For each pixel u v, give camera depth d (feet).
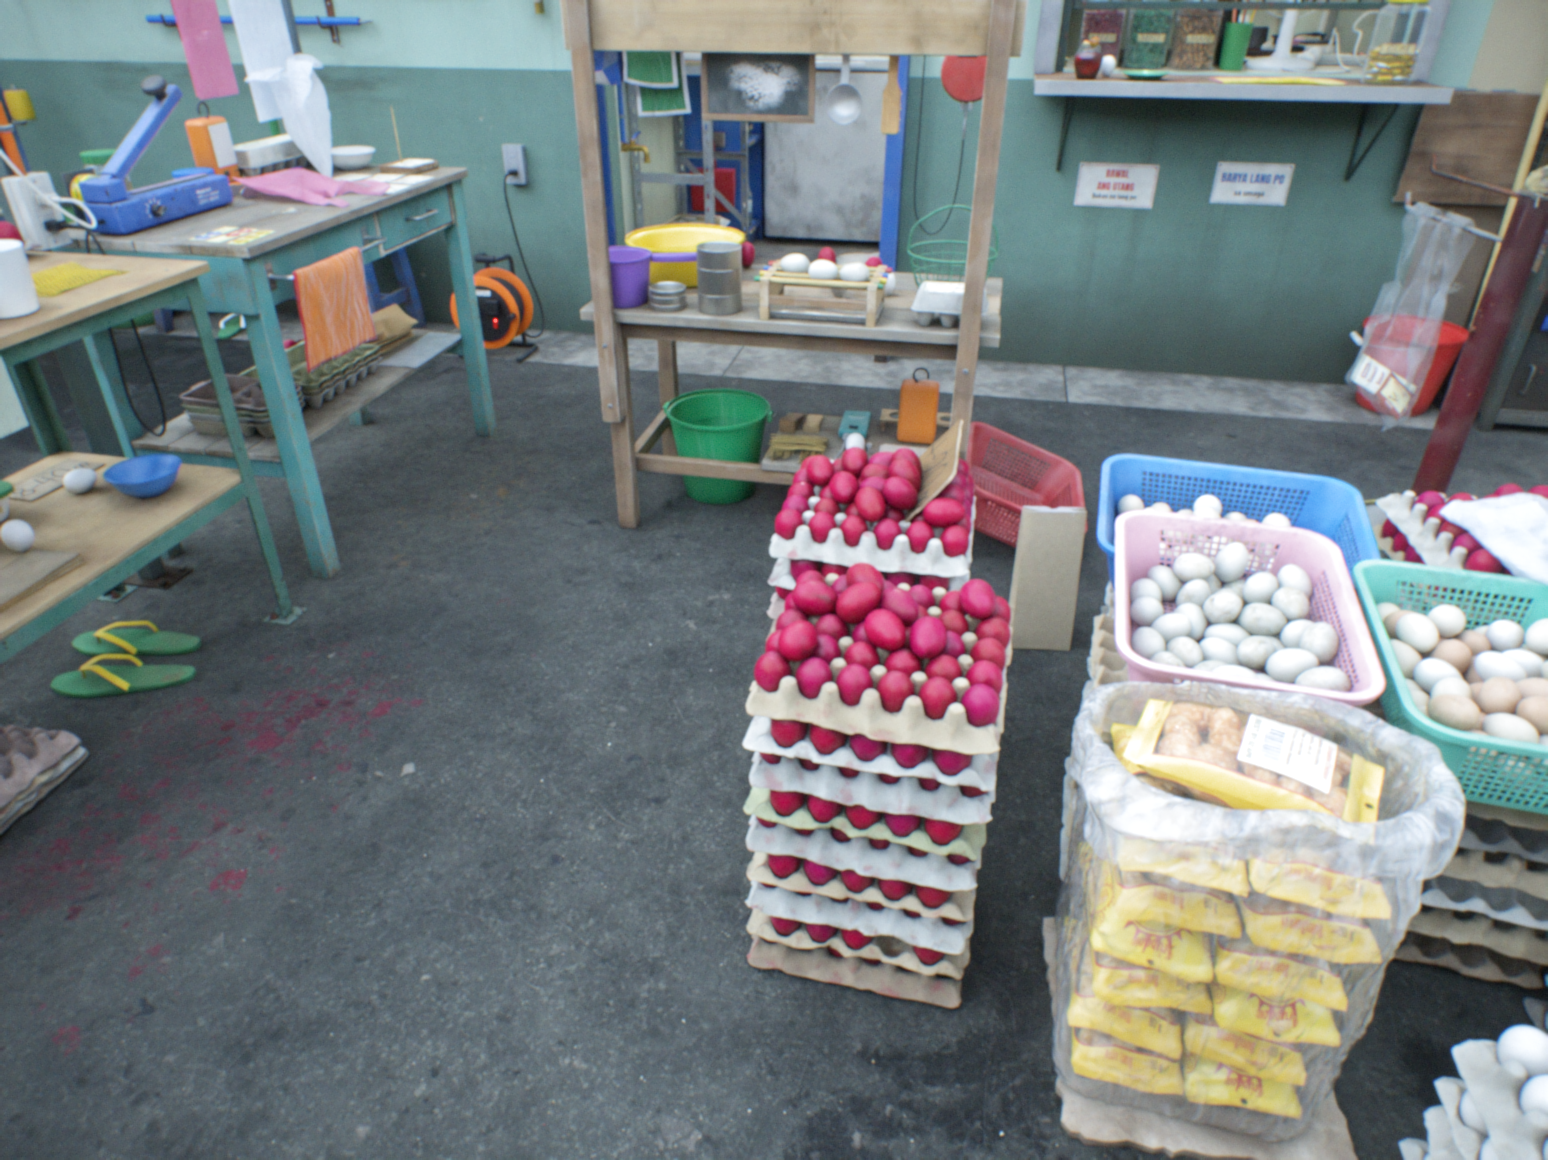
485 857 5.142
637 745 5.885
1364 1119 3.972
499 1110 4.001
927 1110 4.002
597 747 5.869
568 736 5.954
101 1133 3.921
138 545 5.688
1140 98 10.047
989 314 7.133
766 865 4.275
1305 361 10.970
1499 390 9.674
